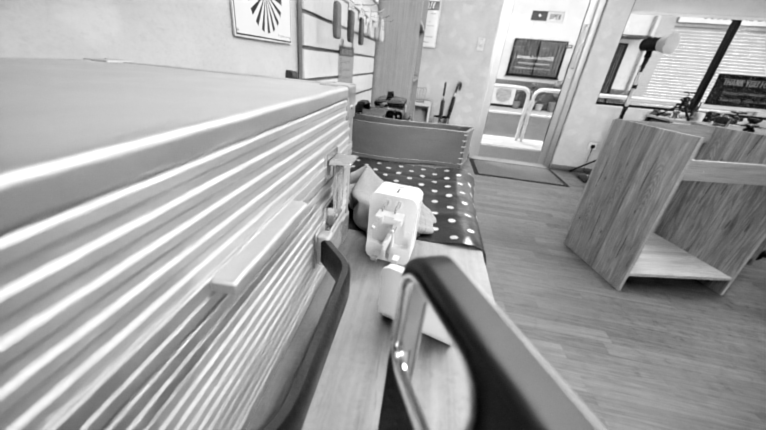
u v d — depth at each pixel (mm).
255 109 137
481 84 3488
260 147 145
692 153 1322
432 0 3244
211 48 627
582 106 3386
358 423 187
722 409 1082
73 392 74
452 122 3713
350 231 394
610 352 1266
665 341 1346
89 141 75
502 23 3271
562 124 3549
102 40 424
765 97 3150
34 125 87
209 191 112
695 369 1226
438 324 225
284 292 204
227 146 121
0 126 84
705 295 1671
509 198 2722
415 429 87
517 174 3372
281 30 875
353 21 1228
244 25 709
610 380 1147
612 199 1704
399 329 100
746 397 1133
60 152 67
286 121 166
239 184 132
